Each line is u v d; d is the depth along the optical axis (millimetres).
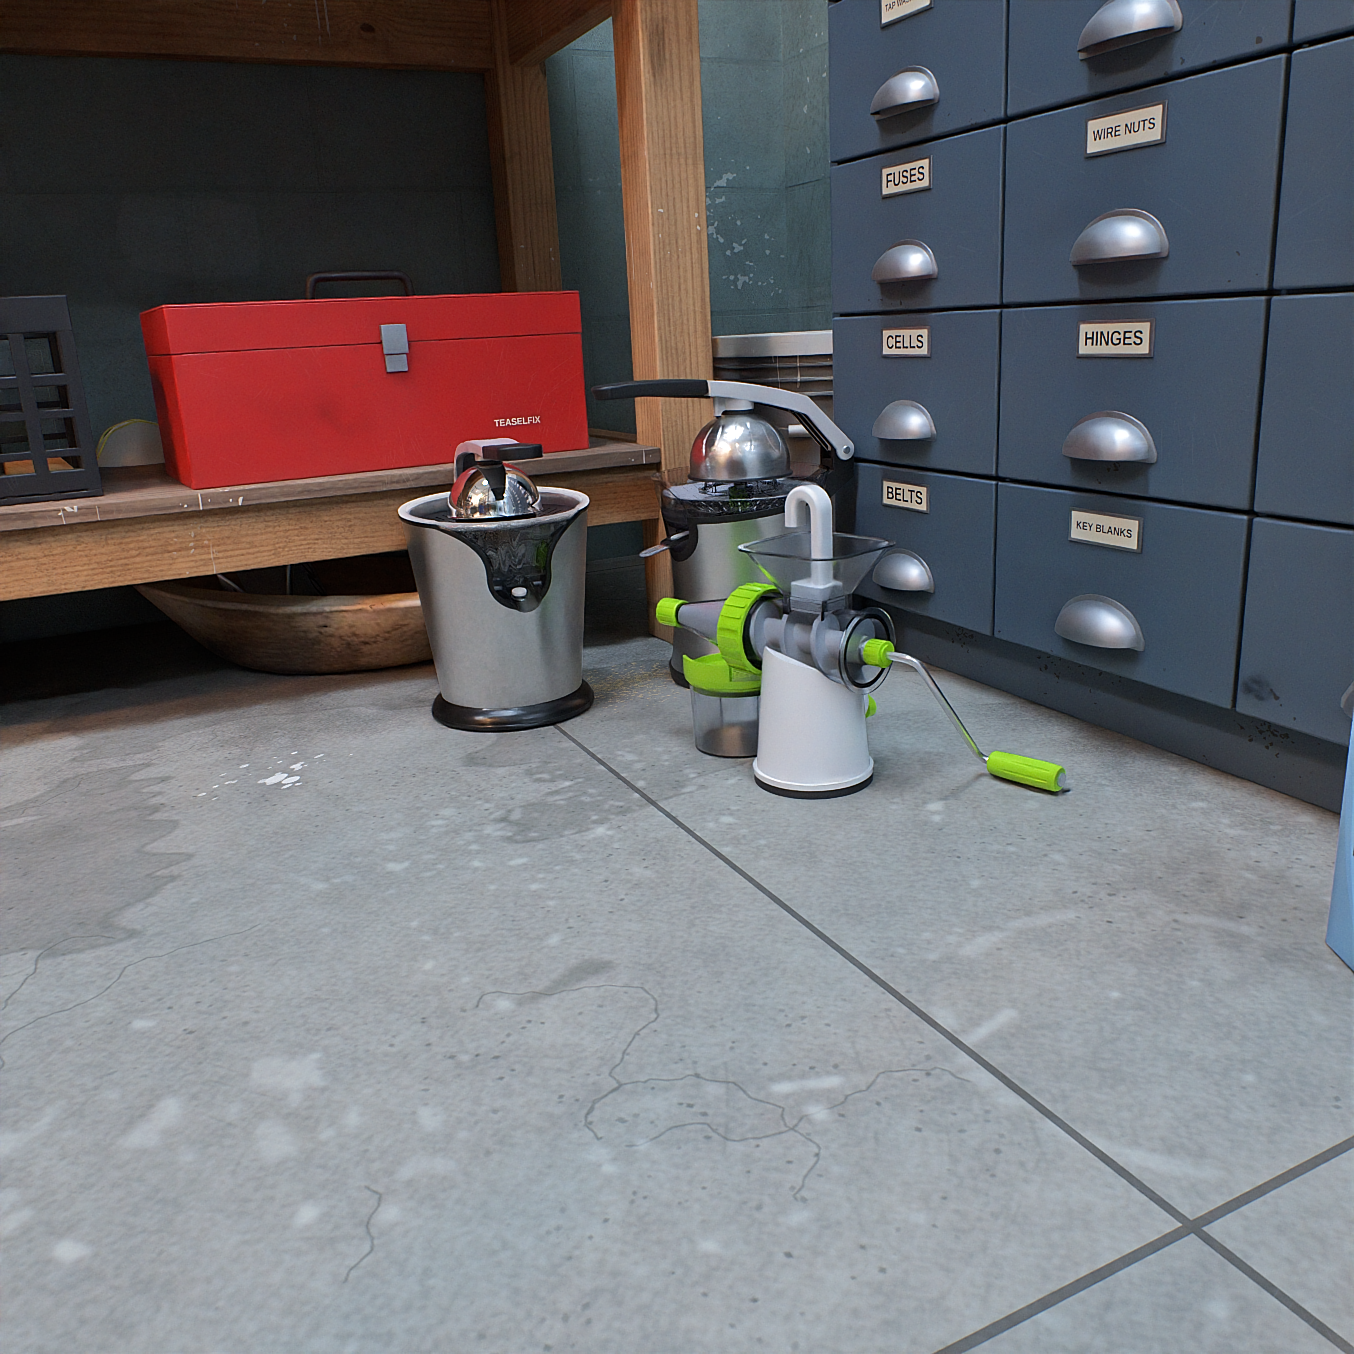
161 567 1201
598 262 1924
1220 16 826
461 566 1129
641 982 716
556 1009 691
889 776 1018
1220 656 923
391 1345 463
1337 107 762
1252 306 845
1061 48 961
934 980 702
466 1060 646
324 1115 606
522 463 1331
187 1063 655
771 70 1979
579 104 1849
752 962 732
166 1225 533
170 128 1606
